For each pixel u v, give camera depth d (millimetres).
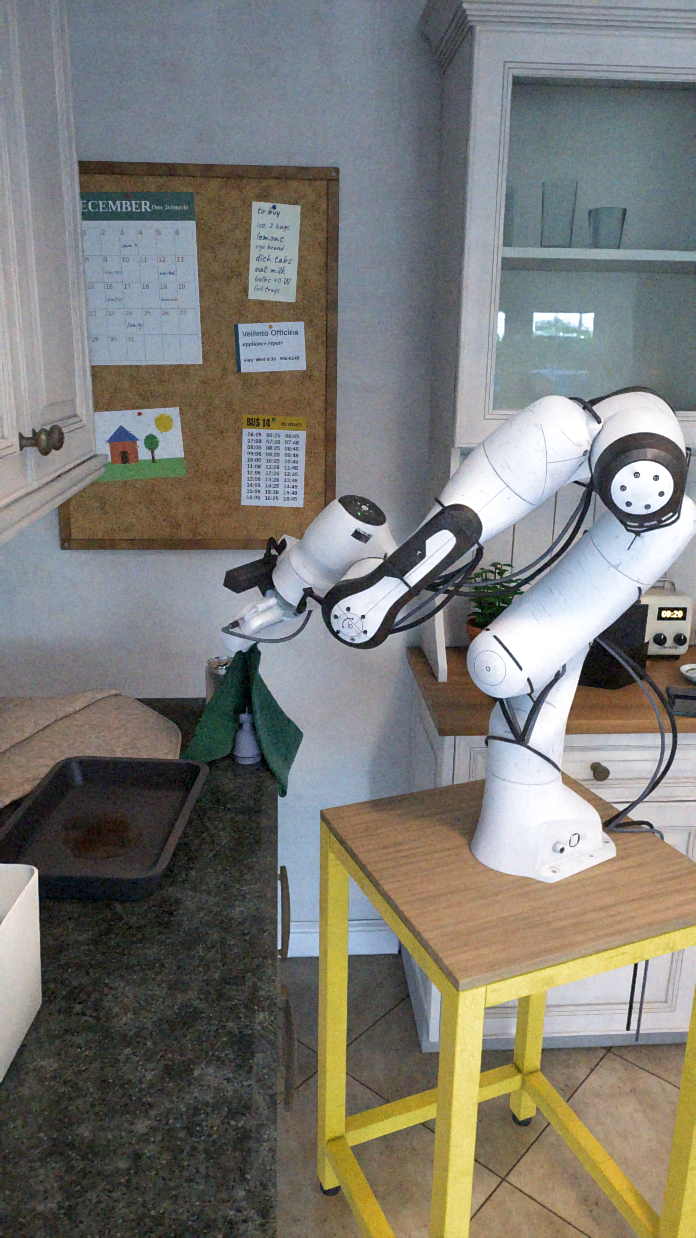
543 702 1272
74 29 1779
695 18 1580
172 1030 874
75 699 1636
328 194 1877
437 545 1137
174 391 1976
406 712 2240
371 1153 1820
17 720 1533
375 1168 1786
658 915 1248
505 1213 1696
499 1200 1722
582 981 1960
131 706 1652
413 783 2221
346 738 2249
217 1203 697
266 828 1253
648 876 1341
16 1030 833
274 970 977
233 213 1882
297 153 1867
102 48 1791
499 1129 1880
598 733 1765
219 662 1469
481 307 1692
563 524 2114
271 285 1927
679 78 1606
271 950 1006
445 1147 1196
